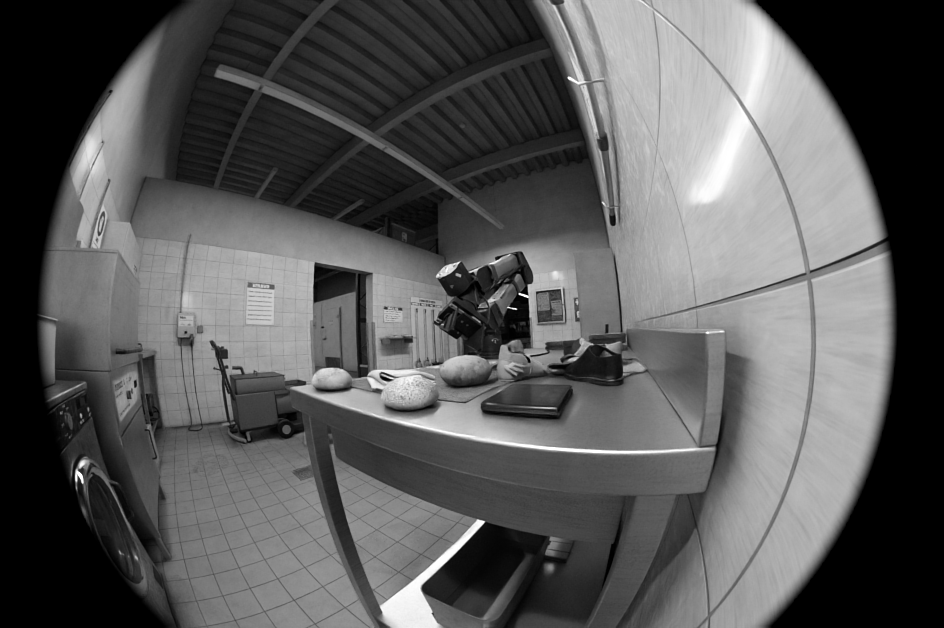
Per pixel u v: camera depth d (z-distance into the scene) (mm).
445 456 224
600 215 4627
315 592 515
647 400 248
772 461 54
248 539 667
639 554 132
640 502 143
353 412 299
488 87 2944
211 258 2178
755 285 89
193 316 1928
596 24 175
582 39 307
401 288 5221
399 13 1514
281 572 555
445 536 1006
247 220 2588
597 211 4656
